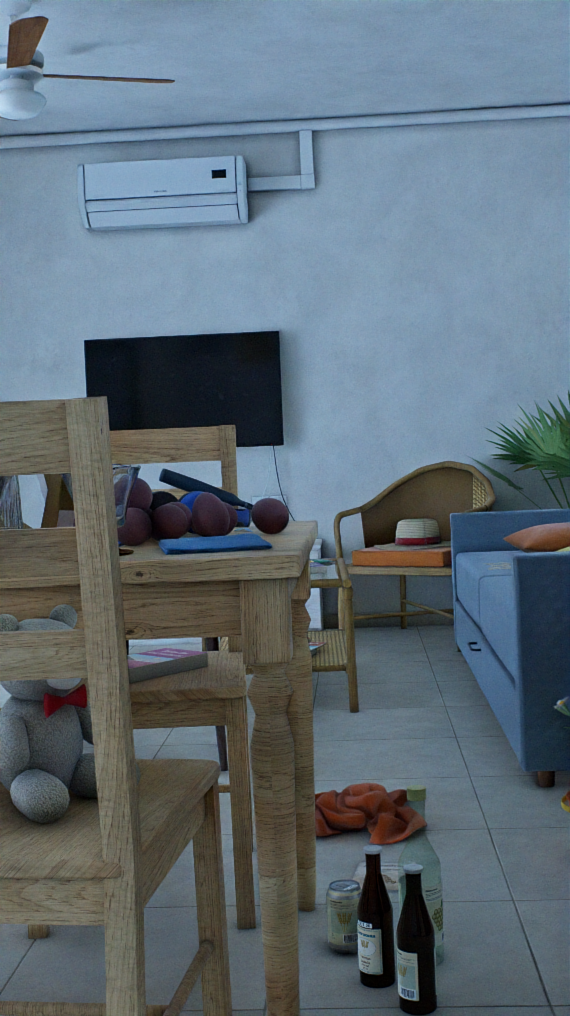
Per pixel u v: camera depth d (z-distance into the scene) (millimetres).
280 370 5997
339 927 2151
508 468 6033
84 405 1242
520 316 5995
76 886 1332
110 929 1314
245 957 2162
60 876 1323
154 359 6027
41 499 6177
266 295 6062
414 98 5703
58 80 5213
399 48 4981
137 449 2719
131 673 2353
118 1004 1309
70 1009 1528
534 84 5562
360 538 6092
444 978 2043
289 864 1648
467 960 2110
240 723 2282
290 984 1656
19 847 1375
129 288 6100
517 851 2662
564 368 5995
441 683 4581
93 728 1296
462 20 4685
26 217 6114
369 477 6075
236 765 2284
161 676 2411
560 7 4590
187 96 5521
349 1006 1955
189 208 5896
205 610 1648
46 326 6134
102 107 5637
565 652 3107
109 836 1312
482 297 6001
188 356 6016
